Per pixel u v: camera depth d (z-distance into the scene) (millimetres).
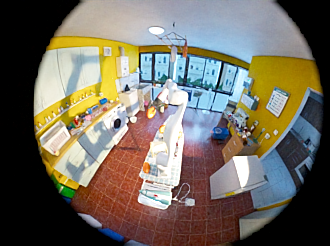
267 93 1094
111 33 950
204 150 1835
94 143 968
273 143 808
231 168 777
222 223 446
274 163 1192
